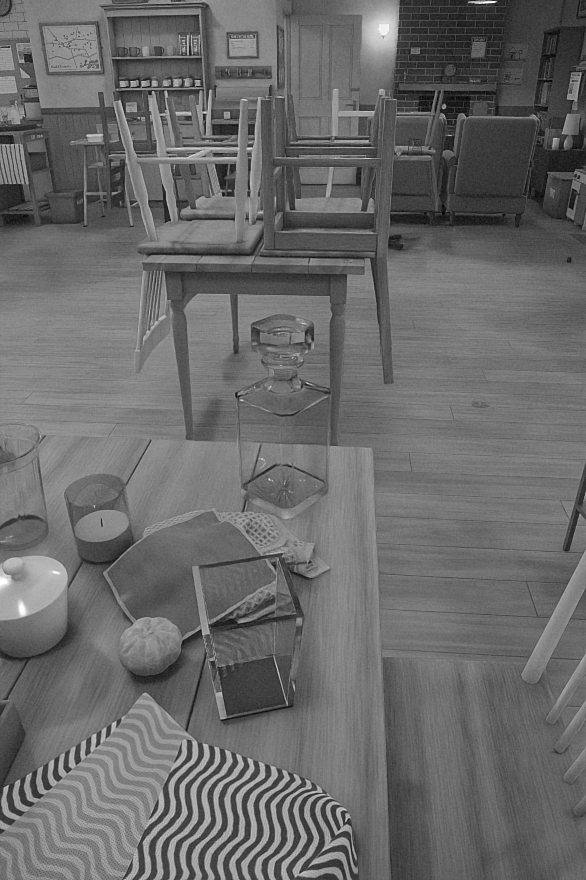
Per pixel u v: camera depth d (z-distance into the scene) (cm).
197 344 341.7
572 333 355.7
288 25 782.1
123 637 59.8
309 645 63.3
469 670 96.6
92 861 45.1
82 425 261.9
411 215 668.9
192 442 98.9
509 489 220.0
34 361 322.4
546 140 693.0
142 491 87.2
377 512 208.7
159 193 702.2
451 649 158.1
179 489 87.6
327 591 70.0
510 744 85.5
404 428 258.7
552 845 73.7
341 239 199.7
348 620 66.2
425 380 299.9
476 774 81.8
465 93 794.9
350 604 68.3
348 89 808.7
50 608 59.8
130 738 53.7
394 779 81.3
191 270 197.8
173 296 208.1
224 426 260.7
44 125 715.9
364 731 54.8
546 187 688.9
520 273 467.0
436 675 95.8
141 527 80.2
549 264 490.6
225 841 46.3
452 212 612.2
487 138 564.9
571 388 291.9
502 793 79.5
